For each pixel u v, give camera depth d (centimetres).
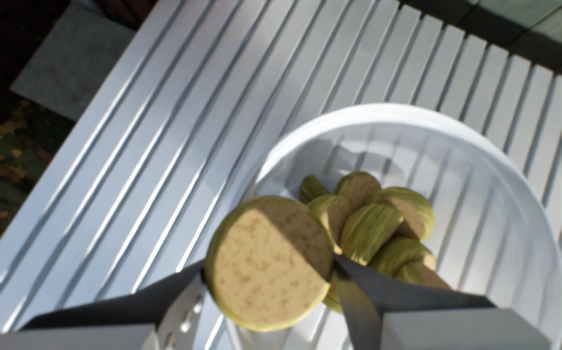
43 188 31.5
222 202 32.4
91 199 32.5
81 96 99.5
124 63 34.7
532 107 36.8
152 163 32.7
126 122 33.4
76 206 31.4
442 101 36.7
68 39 103.0
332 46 36.7
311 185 27.3
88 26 104.3
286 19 38.4
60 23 103.9
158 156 32.9
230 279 10.3
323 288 11.3
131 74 34.5
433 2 46.3
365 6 38.1
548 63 47.5
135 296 8.1
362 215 19.7
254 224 11.0
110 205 31.6
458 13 46.2
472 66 37.4
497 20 44.5
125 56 34.9
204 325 30.0
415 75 36.7
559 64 46.8
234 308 10.2
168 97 34.2
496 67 37.6
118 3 97.1
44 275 30.8
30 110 123.0
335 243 21.5
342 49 36.7
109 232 31.1
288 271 11.0
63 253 30.5
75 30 103.7
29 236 30.7
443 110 36.0
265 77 35.4
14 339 6.0
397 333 6.2
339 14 37.6
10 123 121.5
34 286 30.1
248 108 34.6
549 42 44.1
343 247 20.4
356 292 8.9
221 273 10.3
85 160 33.5
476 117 36.1
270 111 34.7
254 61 35.7
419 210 20.7
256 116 34.4
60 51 102.0
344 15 39.0
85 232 31.0
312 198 26.9
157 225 31.5
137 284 30.4
